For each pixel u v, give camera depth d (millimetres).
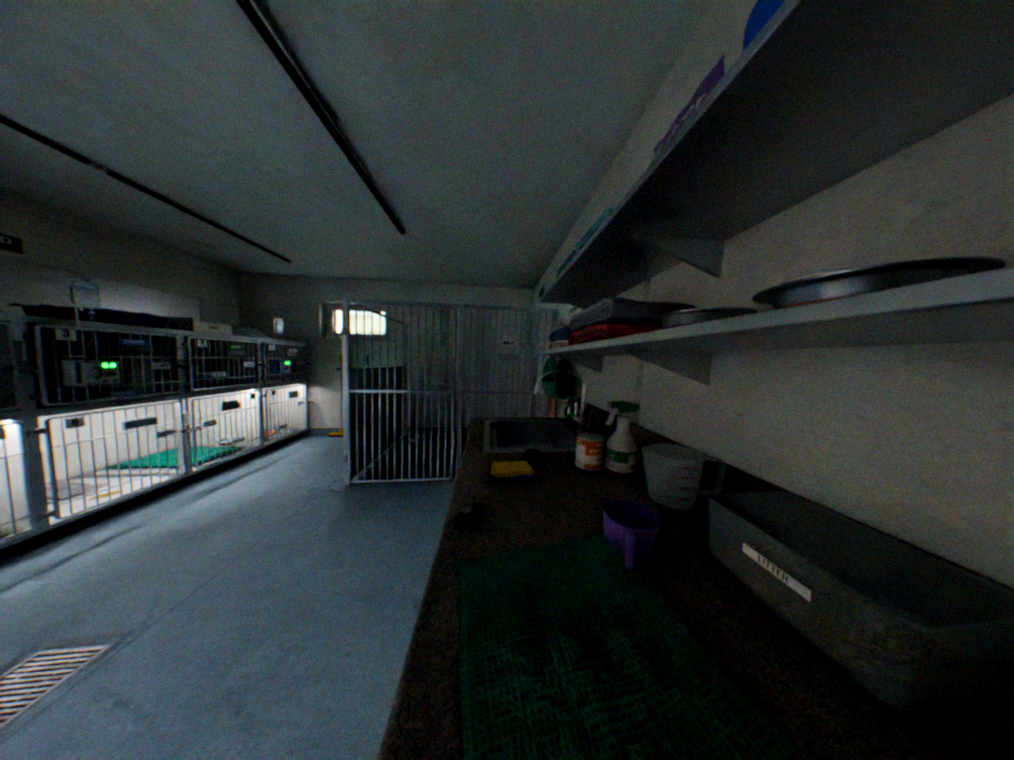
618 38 709
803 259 429
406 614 952
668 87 789
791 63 238
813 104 274
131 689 721
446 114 942
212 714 675
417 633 264
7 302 1484
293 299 2899
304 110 940
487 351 3211
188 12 678
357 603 989
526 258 2244
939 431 295
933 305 132
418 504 1671
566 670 233
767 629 277
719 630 275
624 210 472
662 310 568
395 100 895
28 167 1273
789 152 336
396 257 2295
